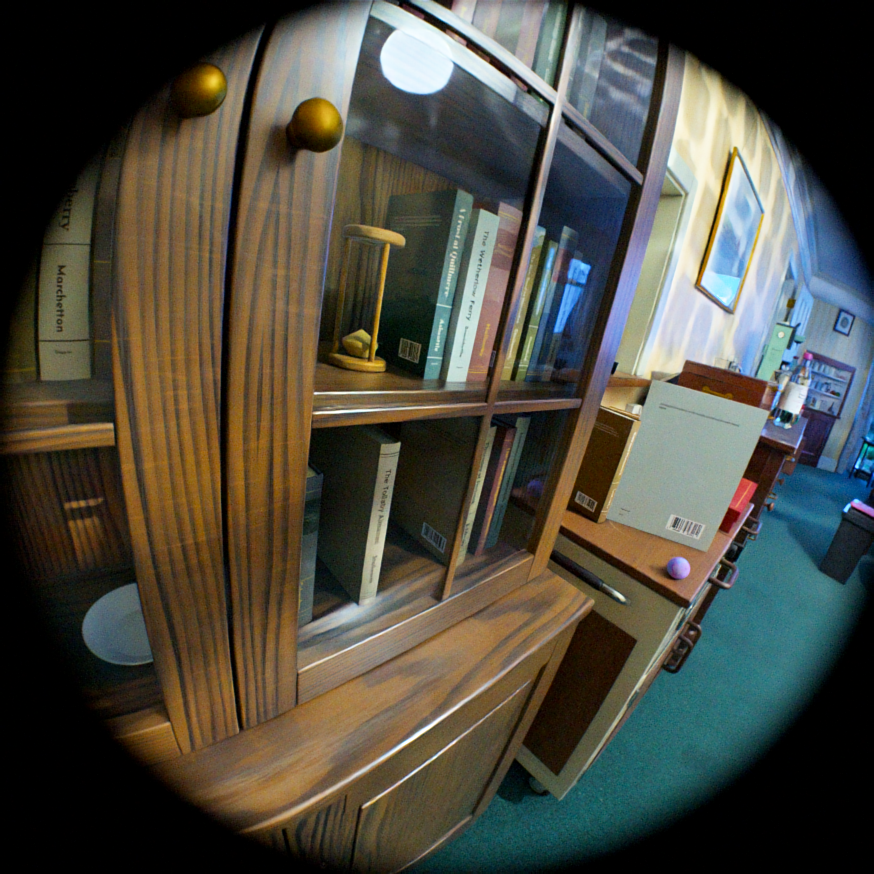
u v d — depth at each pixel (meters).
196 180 0.157
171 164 0.148
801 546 2.568
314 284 0.213
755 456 1.143
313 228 0.201
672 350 1.478
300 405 0.234
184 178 0.154
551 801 0.869
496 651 0.445
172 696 0.241
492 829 0.788
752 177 1.523
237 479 0.224
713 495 0.705
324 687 0.348
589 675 0.716
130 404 0.173
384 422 0.286
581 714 0.733
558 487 0.521
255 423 0.219
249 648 0.273
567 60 0.268
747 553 2.336
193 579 0.226
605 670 0.691
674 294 1.302
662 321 1.308
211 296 0.181
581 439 0.514
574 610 0.536
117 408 0.170
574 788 0.907
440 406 0.319
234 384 0.204
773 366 2.271
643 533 0.765
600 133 0.325
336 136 0.166
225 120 0.154
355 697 0.358
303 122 0.155
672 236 1.137
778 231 2.202
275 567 0.264
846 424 5.089
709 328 1.735
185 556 0.217
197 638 0.241
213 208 0.166
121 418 0.172
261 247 0.187
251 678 0.284
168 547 0.209
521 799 0.867
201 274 0.174
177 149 0.147
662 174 0.417
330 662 0.340
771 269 2.356
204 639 0.244
